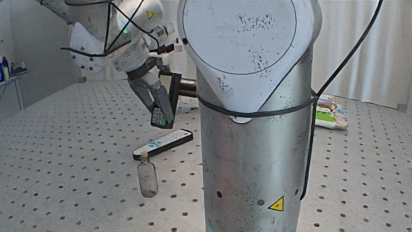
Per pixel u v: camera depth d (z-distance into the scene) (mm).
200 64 263
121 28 529
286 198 352
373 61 1194
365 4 1047
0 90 2663
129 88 1483
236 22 227
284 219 371
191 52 258
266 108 281
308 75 275
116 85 1555
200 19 234
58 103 1387
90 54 510
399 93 1225
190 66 1502
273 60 238
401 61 1138
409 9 975
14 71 2665
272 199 345
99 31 483
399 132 1036
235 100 274
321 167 802
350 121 1087
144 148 852
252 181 329
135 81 784
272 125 292
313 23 237
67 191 726
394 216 638
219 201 363
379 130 1035
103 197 707
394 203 676
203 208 664
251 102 272
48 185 753
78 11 433
